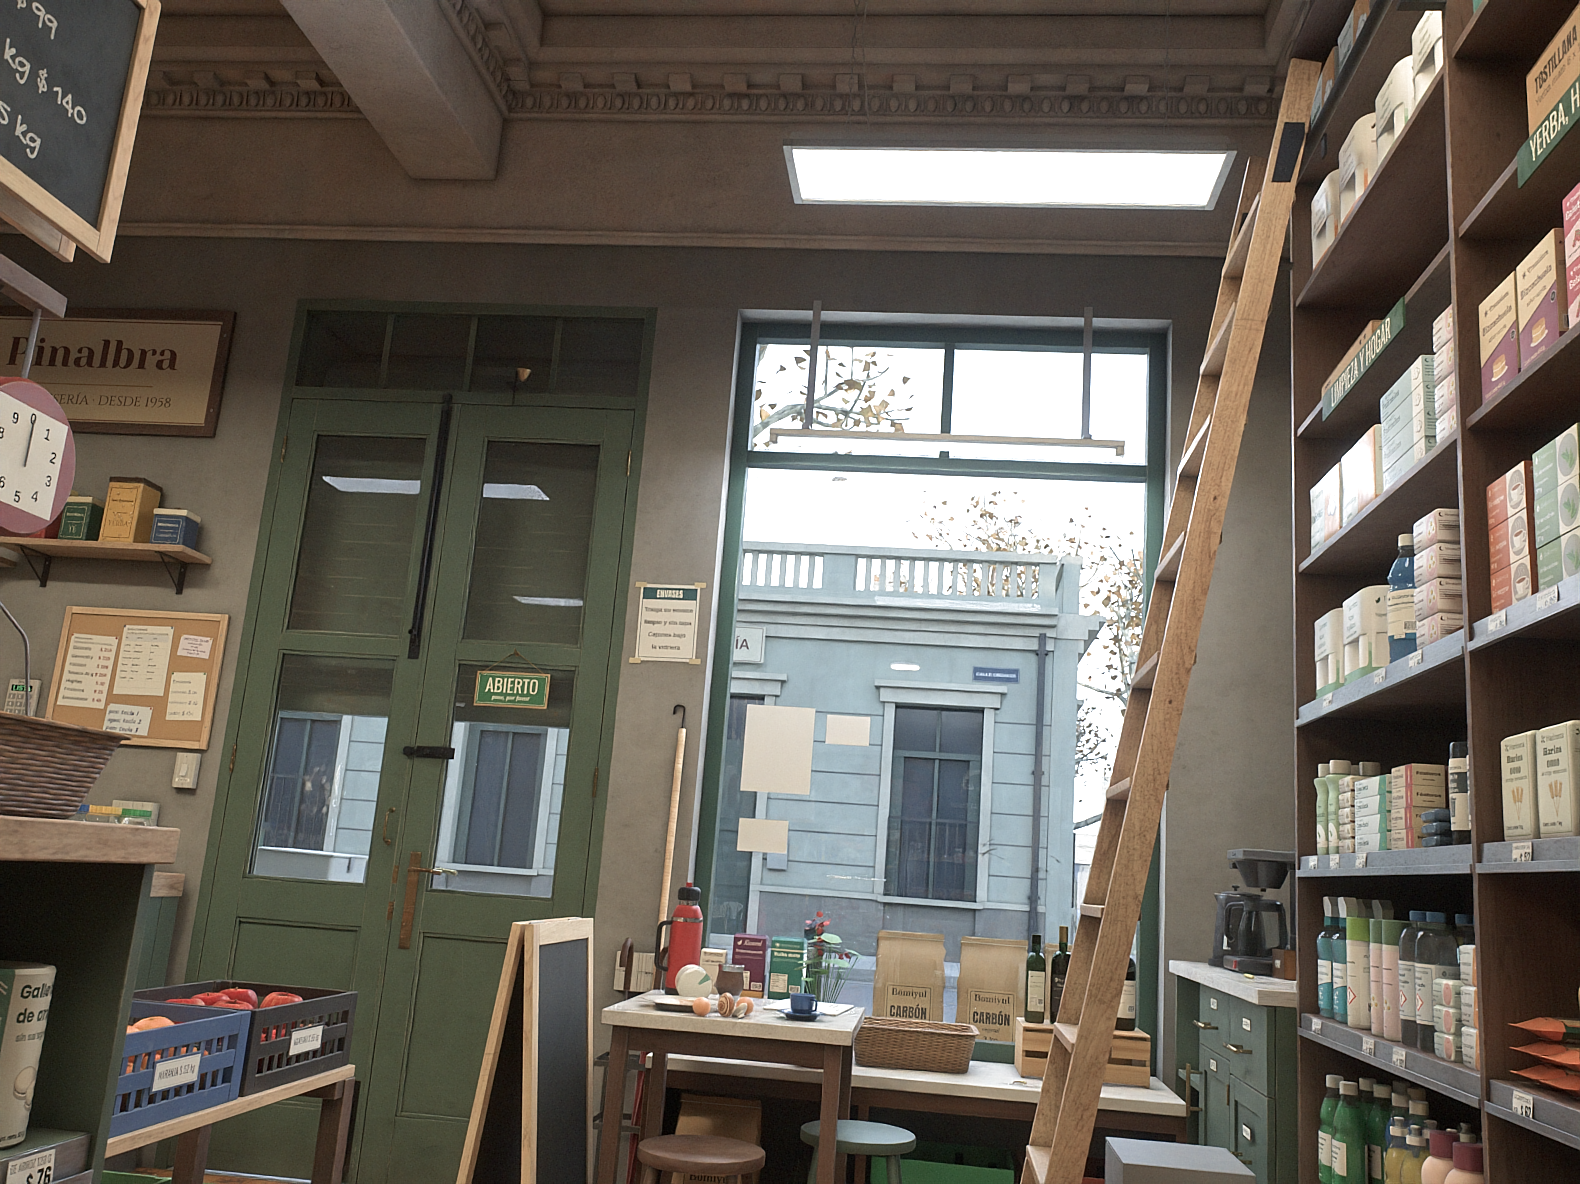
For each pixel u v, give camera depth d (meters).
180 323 4.979
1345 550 2.877
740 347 4.862
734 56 4.835
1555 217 2.108
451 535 4.690
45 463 1.675
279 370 4.903
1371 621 2.638
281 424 4.853
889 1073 3.817
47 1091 1.219
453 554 4.674
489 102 4.880
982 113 4.828
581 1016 3.441
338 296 4.947
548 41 4.905
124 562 4.793
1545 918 1.951
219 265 5.028
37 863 1.269
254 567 4.738
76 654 4.717
